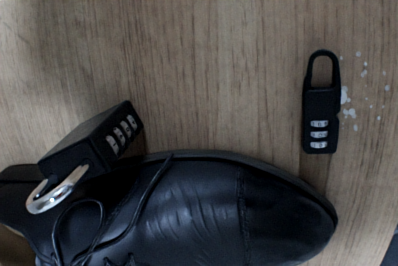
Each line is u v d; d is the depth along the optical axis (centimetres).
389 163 19.2
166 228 17.9
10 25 19.2
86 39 18.9
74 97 20.9
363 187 20.4
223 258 19.2
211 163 20.0
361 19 15.7
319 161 20.1
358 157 19.4
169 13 17.5
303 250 18.8
